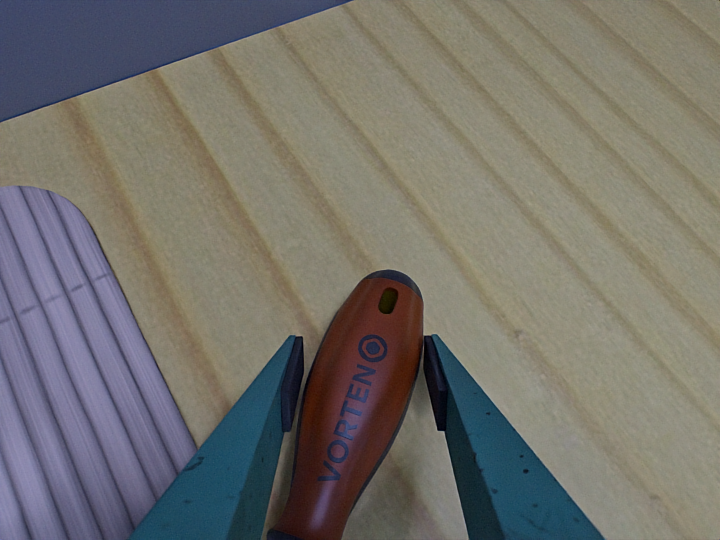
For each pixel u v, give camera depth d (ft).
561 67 0.757
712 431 0.547
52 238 0.567
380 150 0.667
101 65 0.650
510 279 0.603
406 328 0.484
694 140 0.718
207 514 0.270
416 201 0.638
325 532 0.418
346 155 0.659
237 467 0.309
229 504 0.277
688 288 0.618
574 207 0.654
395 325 0.480
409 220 0.626
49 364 0.510
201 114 0.668
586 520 0.263
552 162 0.681
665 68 0.774
